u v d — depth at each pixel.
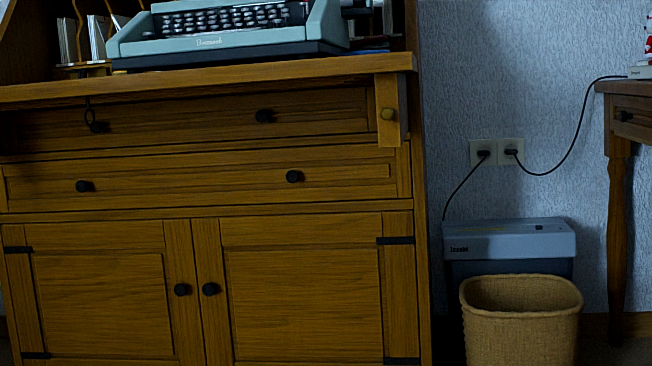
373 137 1.166
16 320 1.365
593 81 1.498
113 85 0.850
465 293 1.369
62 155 1.280
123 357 1.341
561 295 1.348
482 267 1.452
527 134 1.595
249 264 1.249
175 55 0.870
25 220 1.320
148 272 1.290
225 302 1.271
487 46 1.576
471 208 1.650
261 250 1.246
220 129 1.212
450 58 1.596
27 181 1.305
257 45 0.852
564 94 1.563
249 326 1.271
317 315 1.243
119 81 0.847
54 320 1.349
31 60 1.468
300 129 1.185
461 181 1.643
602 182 1.582
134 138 1.245
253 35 0.844
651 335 1.610
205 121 1.221
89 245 1.302
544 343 1.175
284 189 1.210
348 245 1.214
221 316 1.277
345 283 1.222
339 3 1.014
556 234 1.408
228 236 1.246
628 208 1.582
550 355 1.180
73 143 1.269
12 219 1.325
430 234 1.679
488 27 1.568
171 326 1.308
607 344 1.593
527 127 1.592
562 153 1.588
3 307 1.948
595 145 1.571
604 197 1.587
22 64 1.434
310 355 1.259
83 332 1.341
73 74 0.900
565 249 1.408
